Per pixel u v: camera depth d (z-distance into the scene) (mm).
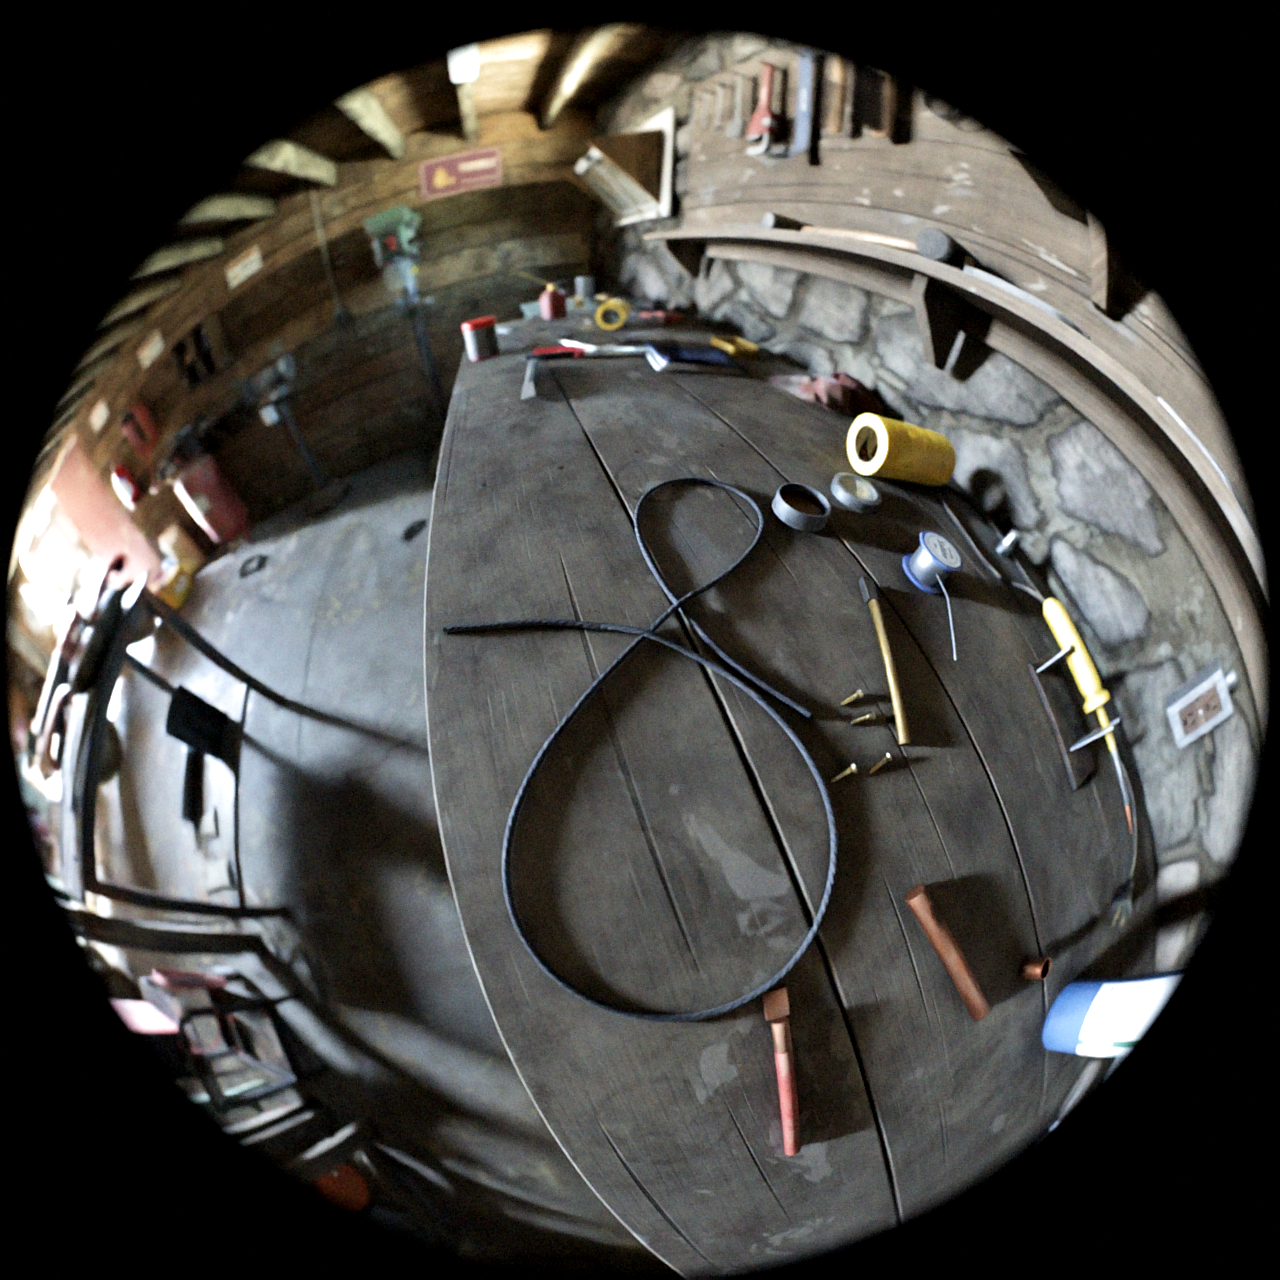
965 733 206
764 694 224
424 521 1657
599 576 270
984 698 221
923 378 382
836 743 207
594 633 244
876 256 215
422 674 1216
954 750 200
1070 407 175
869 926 148
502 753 202
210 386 820
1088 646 261
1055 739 196
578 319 851
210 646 734
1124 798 112
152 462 786
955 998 108
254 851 788
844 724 213
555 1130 81
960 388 328
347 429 1734
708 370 529
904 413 457
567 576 270
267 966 554
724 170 361
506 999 130
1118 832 130
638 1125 87
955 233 138
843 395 453
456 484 339
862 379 521
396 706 1148
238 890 543
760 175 311
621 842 179
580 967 143
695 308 890
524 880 166
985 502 374
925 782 190
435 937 775
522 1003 130
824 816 184
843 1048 107
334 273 823
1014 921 126
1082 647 179
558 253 1302
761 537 297
